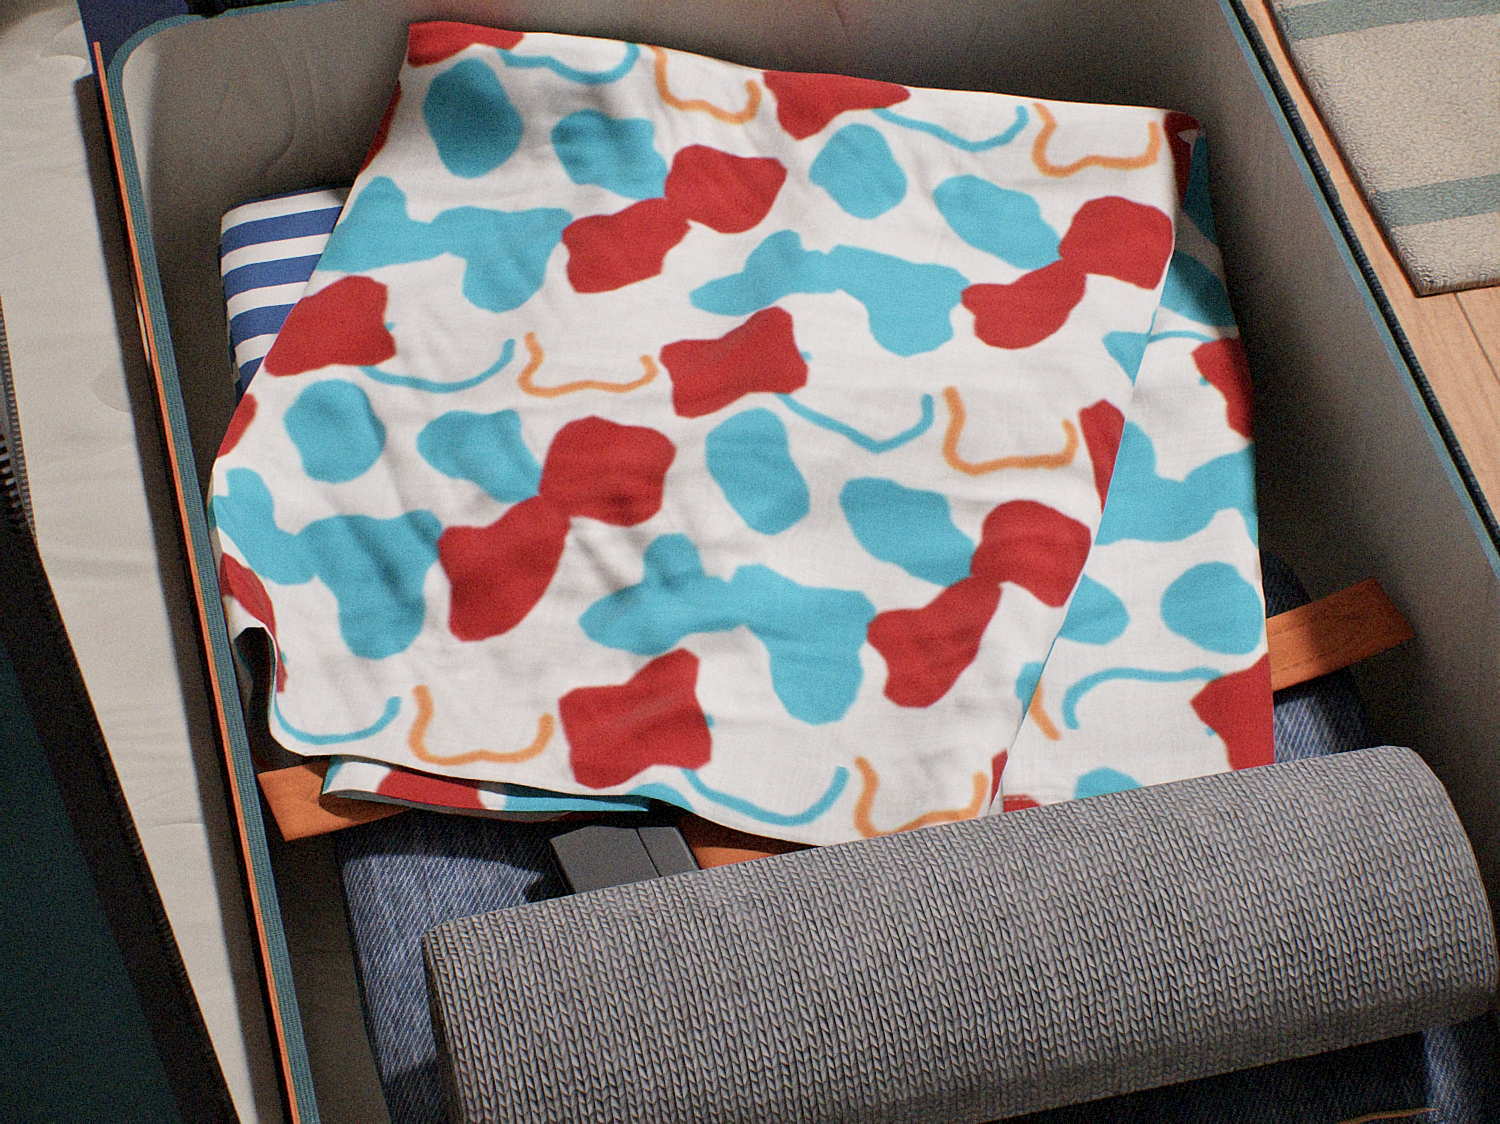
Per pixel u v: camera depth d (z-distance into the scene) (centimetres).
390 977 102.8
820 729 106.7
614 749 105.4
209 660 98.0
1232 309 123.0
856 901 96.7
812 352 113.4
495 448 111.6
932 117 120.6
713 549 109.2
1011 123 120.9
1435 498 107.0
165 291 123.9
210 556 102.9
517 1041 93.9
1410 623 110.9
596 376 113.1
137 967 68.6
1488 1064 101.9
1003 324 115.4
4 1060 70.0
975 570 109.7
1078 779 106.1
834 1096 94.6
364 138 122.9
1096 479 111.8
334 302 117.0
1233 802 99.3
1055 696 107.9
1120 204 119.1
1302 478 118.7
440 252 118.4
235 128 121.2
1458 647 107.2
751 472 110.9
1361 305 110.4
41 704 62.3
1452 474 105.7
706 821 105.4
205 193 123.0
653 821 104.5
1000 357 113.9
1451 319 200.1
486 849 105.4
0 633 60.7
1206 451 113.7
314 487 112.3
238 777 97.9
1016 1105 96.0
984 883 97.2
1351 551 115.2
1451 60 212.4
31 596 60.2
